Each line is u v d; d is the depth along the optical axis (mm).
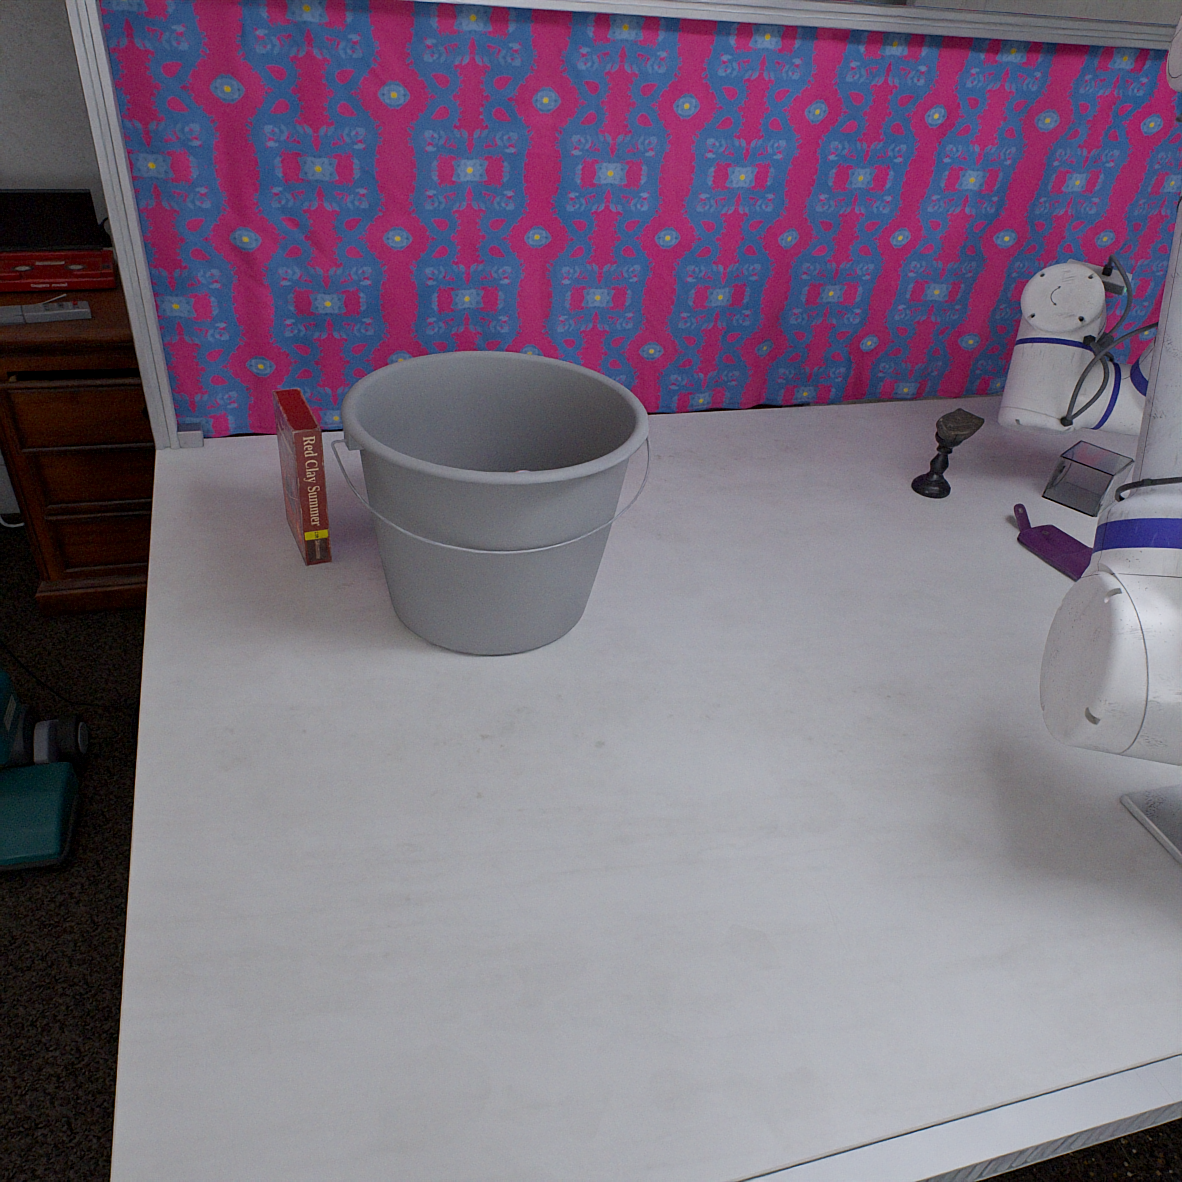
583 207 1367
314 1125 670
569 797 926
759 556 1289
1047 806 970
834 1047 747
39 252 2060
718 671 1093
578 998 762
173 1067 693
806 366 1642
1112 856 925
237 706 985
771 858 888
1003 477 1530
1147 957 837
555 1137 677
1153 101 1512
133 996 732
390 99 1219
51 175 2130
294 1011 734
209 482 1320
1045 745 1041
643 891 847
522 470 1155
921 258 1579
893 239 1537
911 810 950
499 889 836
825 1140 691
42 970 1559
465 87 1235
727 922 829
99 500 2108
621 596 1191
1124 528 814
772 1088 718
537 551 975
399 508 960
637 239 1420
